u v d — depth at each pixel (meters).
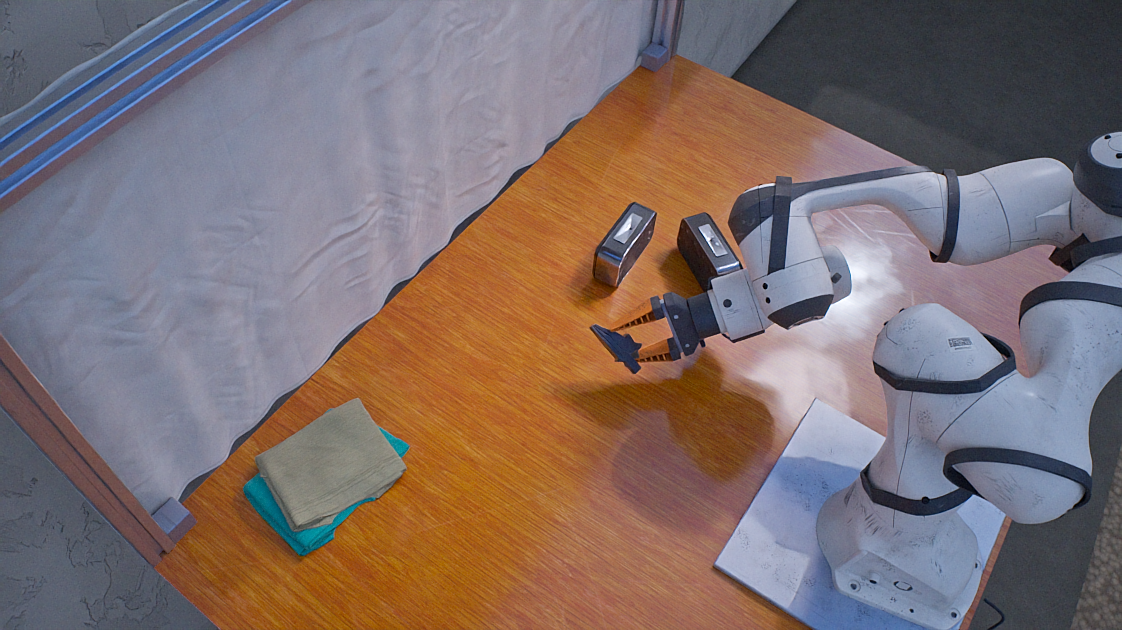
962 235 0.991
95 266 0.808
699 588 1.072
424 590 1.061
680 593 1.068
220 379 1.077
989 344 0.835
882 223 1.461
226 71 0.826
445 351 1.278
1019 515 0.777
